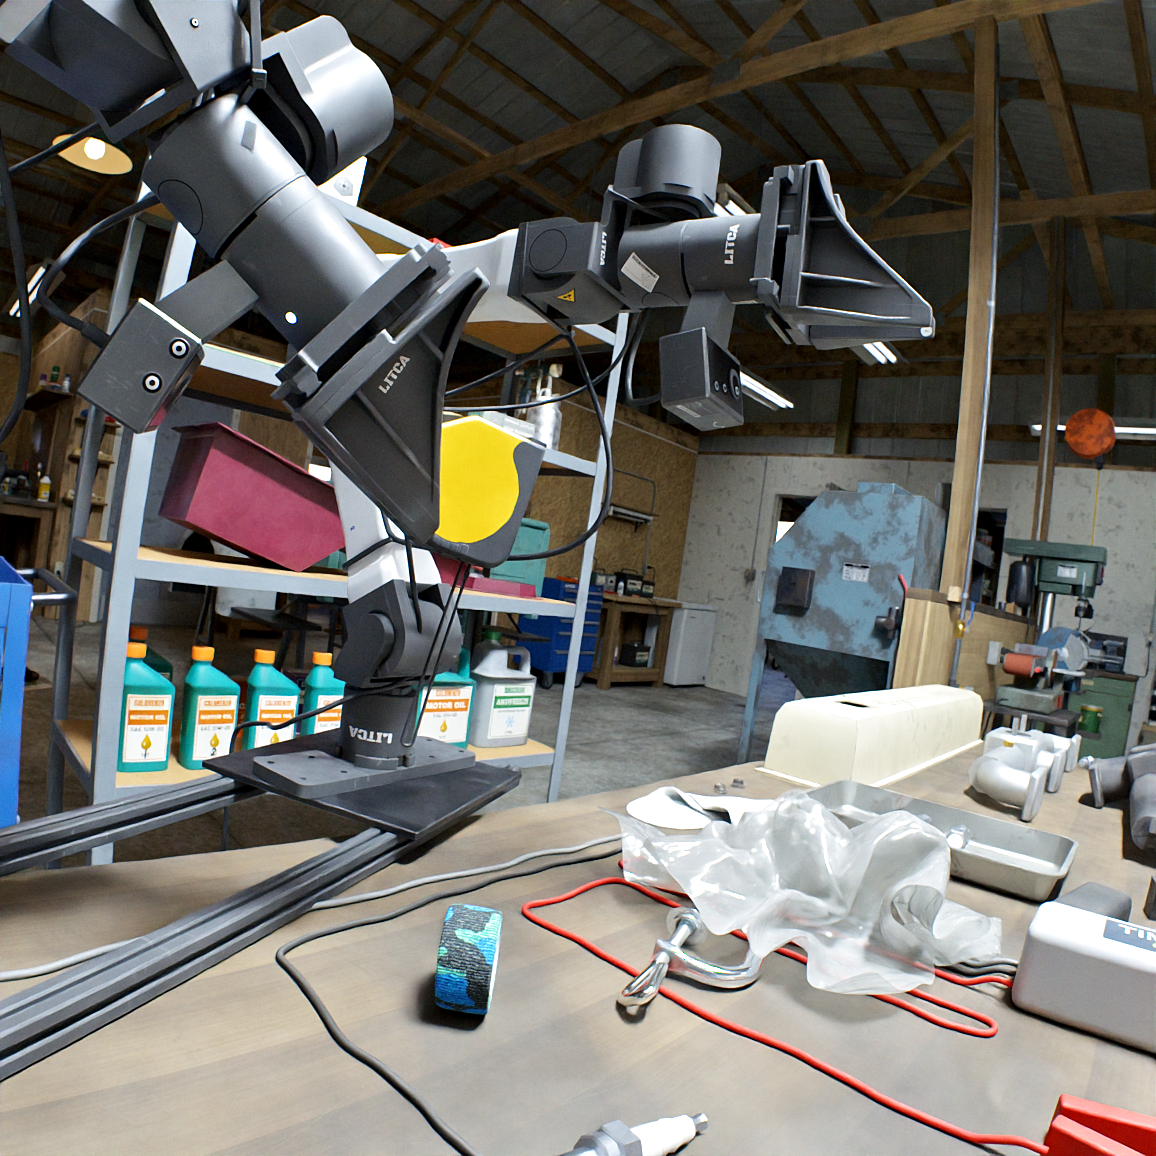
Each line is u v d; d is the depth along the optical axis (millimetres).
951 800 872
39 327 7664
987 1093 295
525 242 524
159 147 266
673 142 475
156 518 5832
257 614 3337
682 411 467
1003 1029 352
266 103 301
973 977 413
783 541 2843
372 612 574
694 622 7468
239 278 302
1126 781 885
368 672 558
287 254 295
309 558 1524
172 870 406
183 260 1169
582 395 6761
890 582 2543
